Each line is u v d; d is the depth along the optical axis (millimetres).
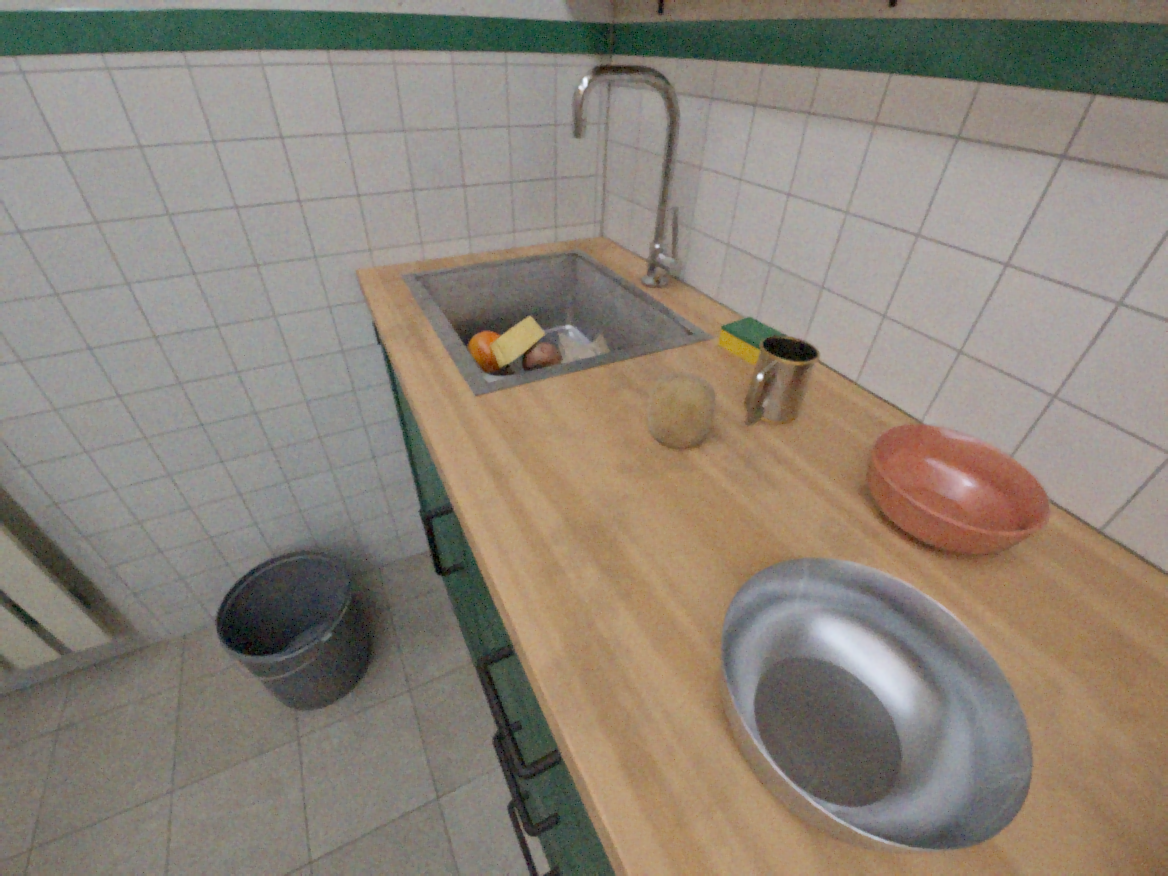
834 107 604
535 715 486
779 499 503
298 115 798
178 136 743
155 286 836
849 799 296
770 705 340
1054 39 409
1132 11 367
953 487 504
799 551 452
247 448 1073
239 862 914
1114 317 428
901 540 465
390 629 1308
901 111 538
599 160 1075
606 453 552
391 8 777
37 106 653
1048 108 429
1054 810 294
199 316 892
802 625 371
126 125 708
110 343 850
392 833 963
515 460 539
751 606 355
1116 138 395
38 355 809
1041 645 382
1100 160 408
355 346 1059
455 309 1002
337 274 963
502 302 1042
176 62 696
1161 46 356
